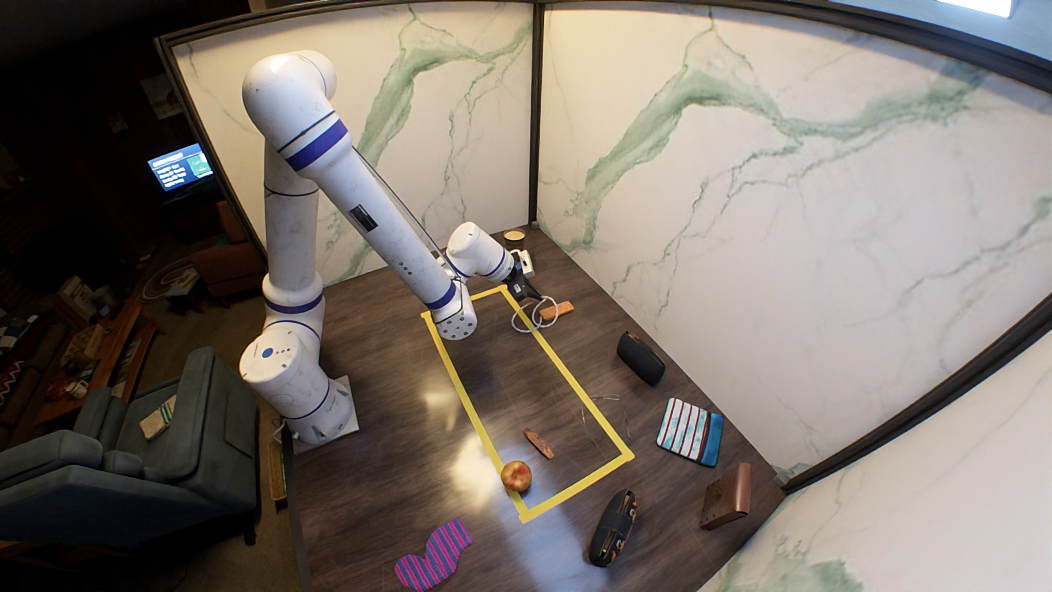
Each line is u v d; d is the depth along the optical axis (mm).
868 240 432
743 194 627
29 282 1672
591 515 698
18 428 1038
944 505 212
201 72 581
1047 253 209
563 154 1160
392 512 679
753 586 413
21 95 1371
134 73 1975
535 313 1152
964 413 291
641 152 839
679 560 617
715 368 868
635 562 620
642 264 1008
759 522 661
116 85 1925
